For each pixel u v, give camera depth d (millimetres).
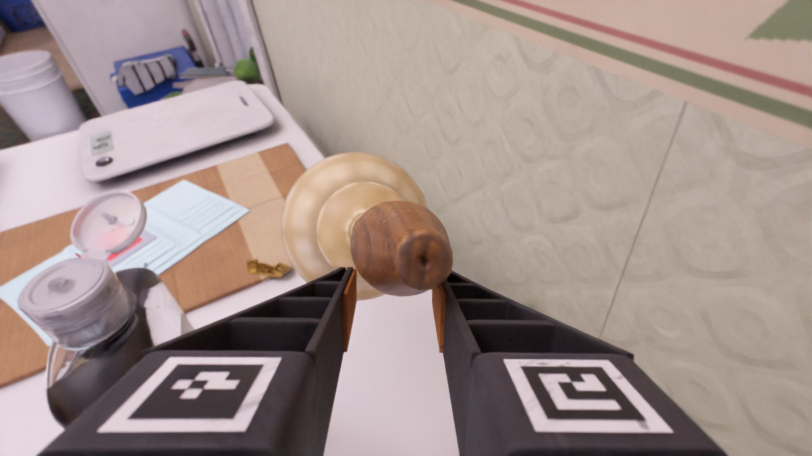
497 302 102
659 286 199
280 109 614
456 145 313
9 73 1987
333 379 94
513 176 266
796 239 142
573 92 199
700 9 141
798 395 162
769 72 131
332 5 421
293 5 535
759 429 182
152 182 499
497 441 54
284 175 481
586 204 220
